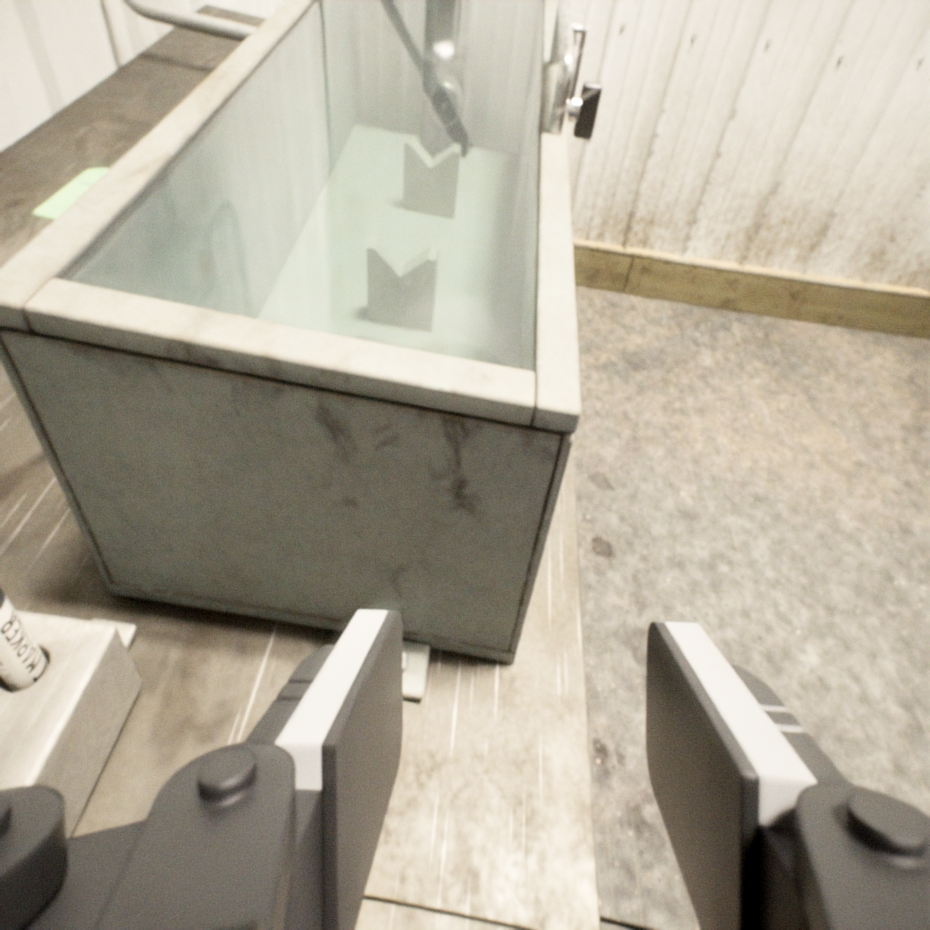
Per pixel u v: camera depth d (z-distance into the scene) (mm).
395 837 333
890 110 1967
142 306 279
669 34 1914
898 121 2000
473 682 391
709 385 2092
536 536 322
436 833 336
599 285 2398
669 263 2315
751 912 60
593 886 330
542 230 369
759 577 1601
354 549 346
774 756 61
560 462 287
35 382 295
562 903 324
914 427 2059
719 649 1454
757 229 2214
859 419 2057
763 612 1534
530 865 332
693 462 1845
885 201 2138
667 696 84
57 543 423
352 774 69
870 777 1314
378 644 84
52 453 325
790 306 2371
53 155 746
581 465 1784
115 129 808
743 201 2176
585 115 687
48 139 768
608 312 2313
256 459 310
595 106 681
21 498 443
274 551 355
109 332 272
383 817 86
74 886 53
